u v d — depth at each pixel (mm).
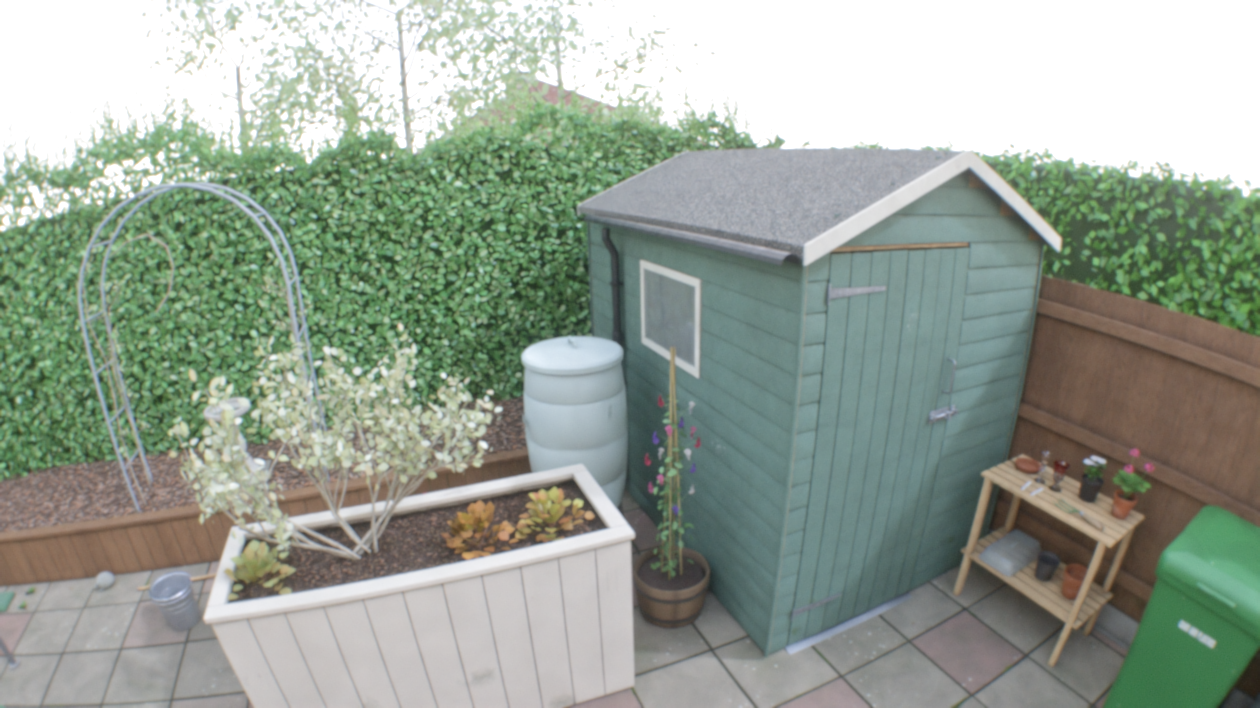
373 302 4174
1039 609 2750
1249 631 1228
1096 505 2355
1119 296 2324
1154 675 1636
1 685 1889
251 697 1832
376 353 4283
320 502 3516
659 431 3521
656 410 3513
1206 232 3758
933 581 3110
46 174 2851
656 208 3154
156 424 3633
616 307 3717
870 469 2540
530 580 2141
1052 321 2723
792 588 2590
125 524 2987
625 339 3808
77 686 2100
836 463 2433
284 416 1769
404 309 4261
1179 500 2093
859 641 2738
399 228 4129
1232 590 1329
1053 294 2690
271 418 1729
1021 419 2992
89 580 2936
